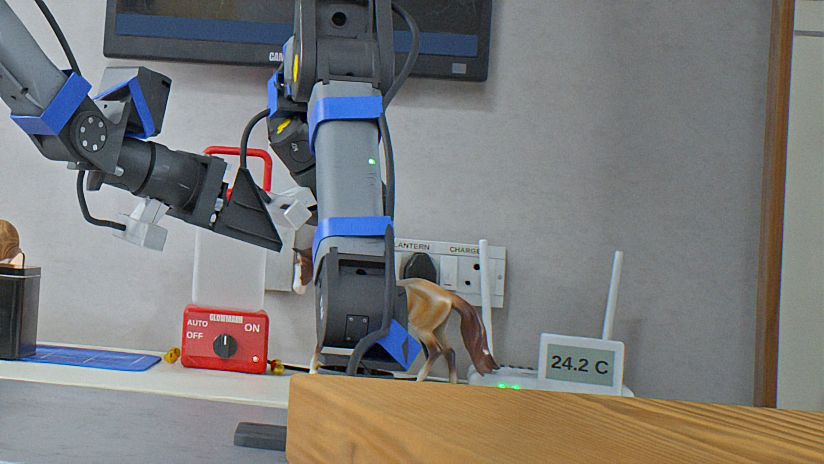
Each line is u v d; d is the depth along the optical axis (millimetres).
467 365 2020
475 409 563
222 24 2012
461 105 2040
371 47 1506
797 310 1825
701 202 2005
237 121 2066
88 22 2092
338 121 1455
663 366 1998
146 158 1686
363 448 541
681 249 2004
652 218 2009
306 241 2048
